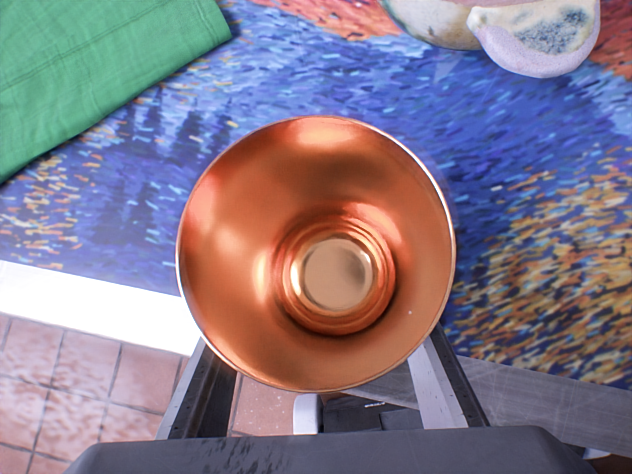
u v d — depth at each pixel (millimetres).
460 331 222
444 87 243
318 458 82
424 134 240
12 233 256
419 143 239
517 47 174
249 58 258
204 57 261
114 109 257
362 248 231
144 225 248
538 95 237
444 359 123
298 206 199
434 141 239
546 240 224
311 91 251
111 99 252
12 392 1094
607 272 219
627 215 222
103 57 265
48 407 1078
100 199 254
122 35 266
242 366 119
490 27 176
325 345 185
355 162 152
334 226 231
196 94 258
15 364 1105
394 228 187
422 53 247
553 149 231
